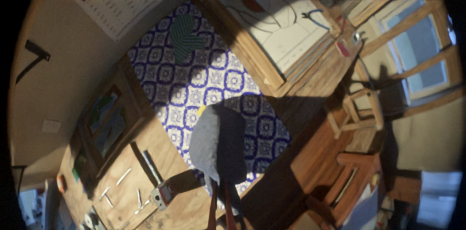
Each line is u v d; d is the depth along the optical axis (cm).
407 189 61.3
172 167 45.0
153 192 32.8
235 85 49.5
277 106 50.7
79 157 38.3
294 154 141.7
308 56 52.1
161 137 45.4
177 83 47.3
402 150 89.8
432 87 34.2
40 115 14.5
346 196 96.7
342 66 56.6
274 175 137.7
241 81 49.8
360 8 76.0
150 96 45.8
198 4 50.6
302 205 138.7
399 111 68.9
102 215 38.4
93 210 36.6
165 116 46.0
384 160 126.0
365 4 68.9
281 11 52.5
